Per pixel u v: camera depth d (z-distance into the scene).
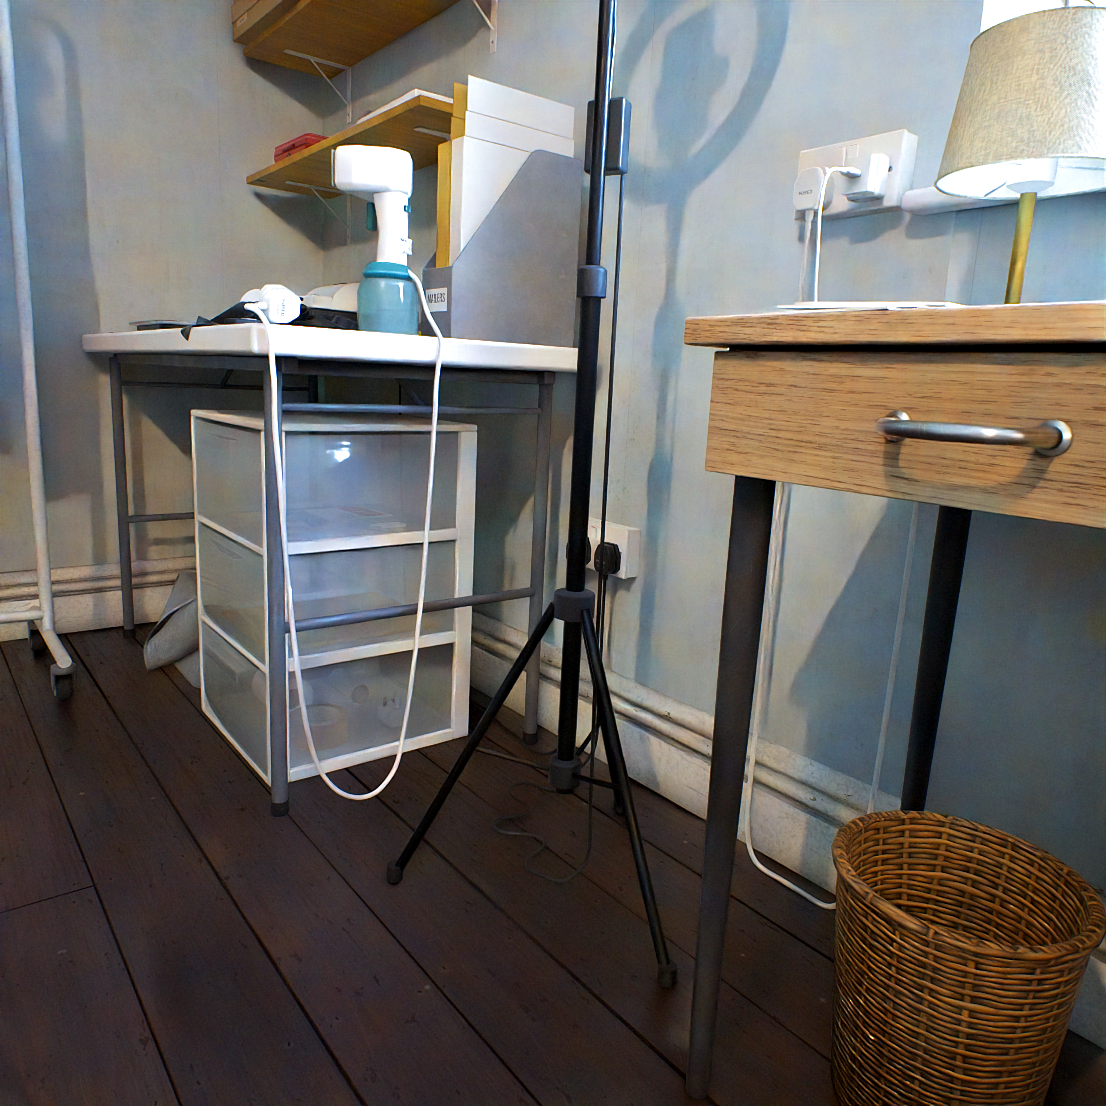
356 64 2.096
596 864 1.209
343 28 1.882
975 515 0.982
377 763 1.489
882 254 1.045
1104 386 0.458
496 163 1.312
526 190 1.343
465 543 1.532
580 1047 0.875
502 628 1.775
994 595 0.972
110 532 2.138
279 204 2.245
